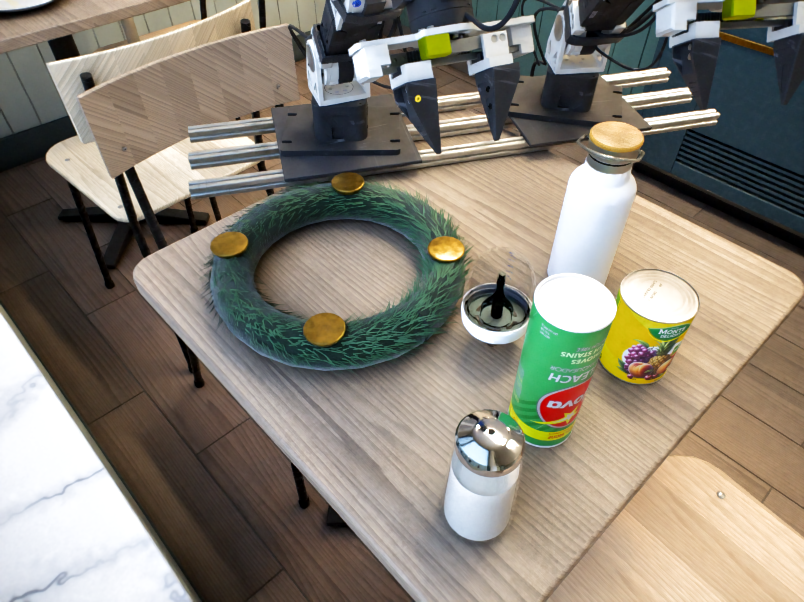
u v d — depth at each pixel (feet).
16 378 2.575
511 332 2.061
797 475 4.568
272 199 2.622
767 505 4.405
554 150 7.561
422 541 1.775
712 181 6.452
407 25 9.326
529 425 1.925
